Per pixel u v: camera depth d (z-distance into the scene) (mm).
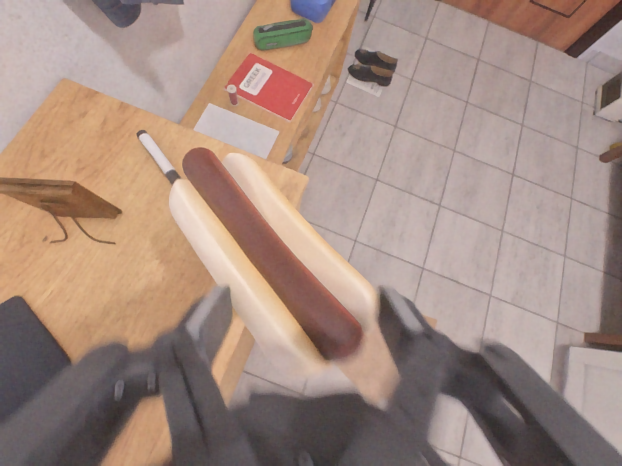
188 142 454
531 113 1583
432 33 1657
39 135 429
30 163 417
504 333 1236
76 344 363
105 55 534
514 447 72
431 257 1290
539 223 1402
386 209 1327
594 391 1032
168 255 405
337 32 972
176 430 56
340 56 1307
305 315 125
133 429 347
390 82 1489
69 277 383
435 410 62
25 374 336
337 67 1368
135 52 596
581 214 1445
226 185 157
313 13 939
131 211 415
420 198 1363
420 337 94
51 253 388
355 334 116
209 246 142
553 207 1437
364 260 1250
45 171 416
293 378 1094
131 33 569
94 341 366
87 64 507
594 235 1421
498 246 1344
